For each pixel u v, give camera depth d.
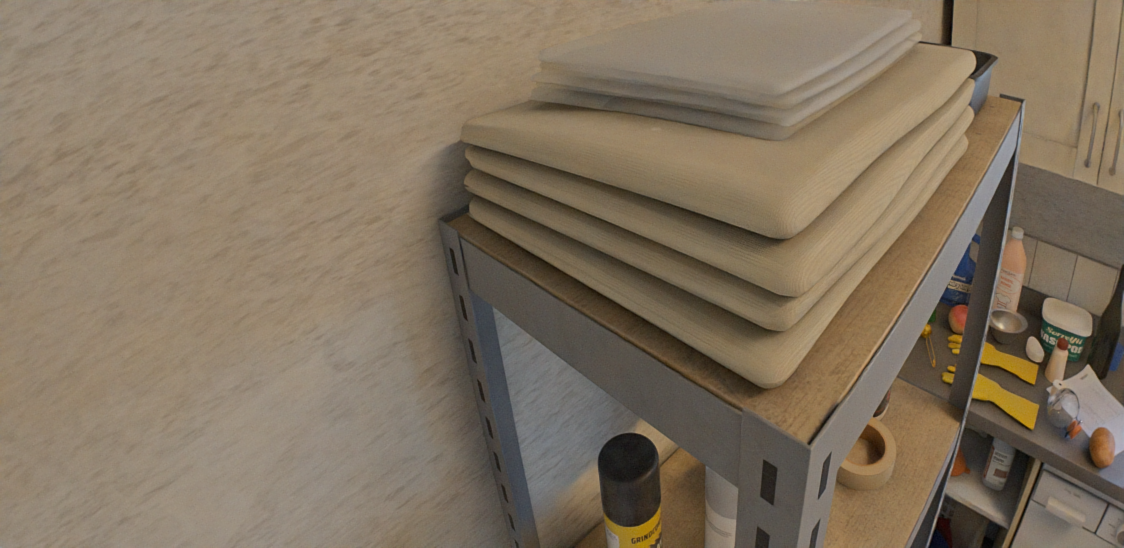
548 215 0.359
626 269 0.321
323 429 0.443
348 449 0.464
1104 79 0.988
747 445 0.246
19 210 0.249
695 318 0.276
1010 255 1.478
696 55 0.477
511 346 0.564
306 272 0.405
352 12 0.380
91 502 0.313
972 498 1.412
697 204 0.252
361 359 0.454
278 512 0.428
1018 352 1.429
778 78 0.368
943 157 0.369
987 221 0.651
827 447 0.229
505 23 0.470
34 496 0.280
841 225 0.242
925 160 0.346
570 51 0.524
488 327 0.533
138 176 0.303
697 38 0.568
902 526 0.629
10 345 0.257
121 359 0.316
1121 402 1.156
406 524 0.525
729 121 0.305
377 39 0.398
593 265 0.336
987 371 1.401
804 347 0.252
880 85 0.345
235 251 0.362
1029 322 1.523
